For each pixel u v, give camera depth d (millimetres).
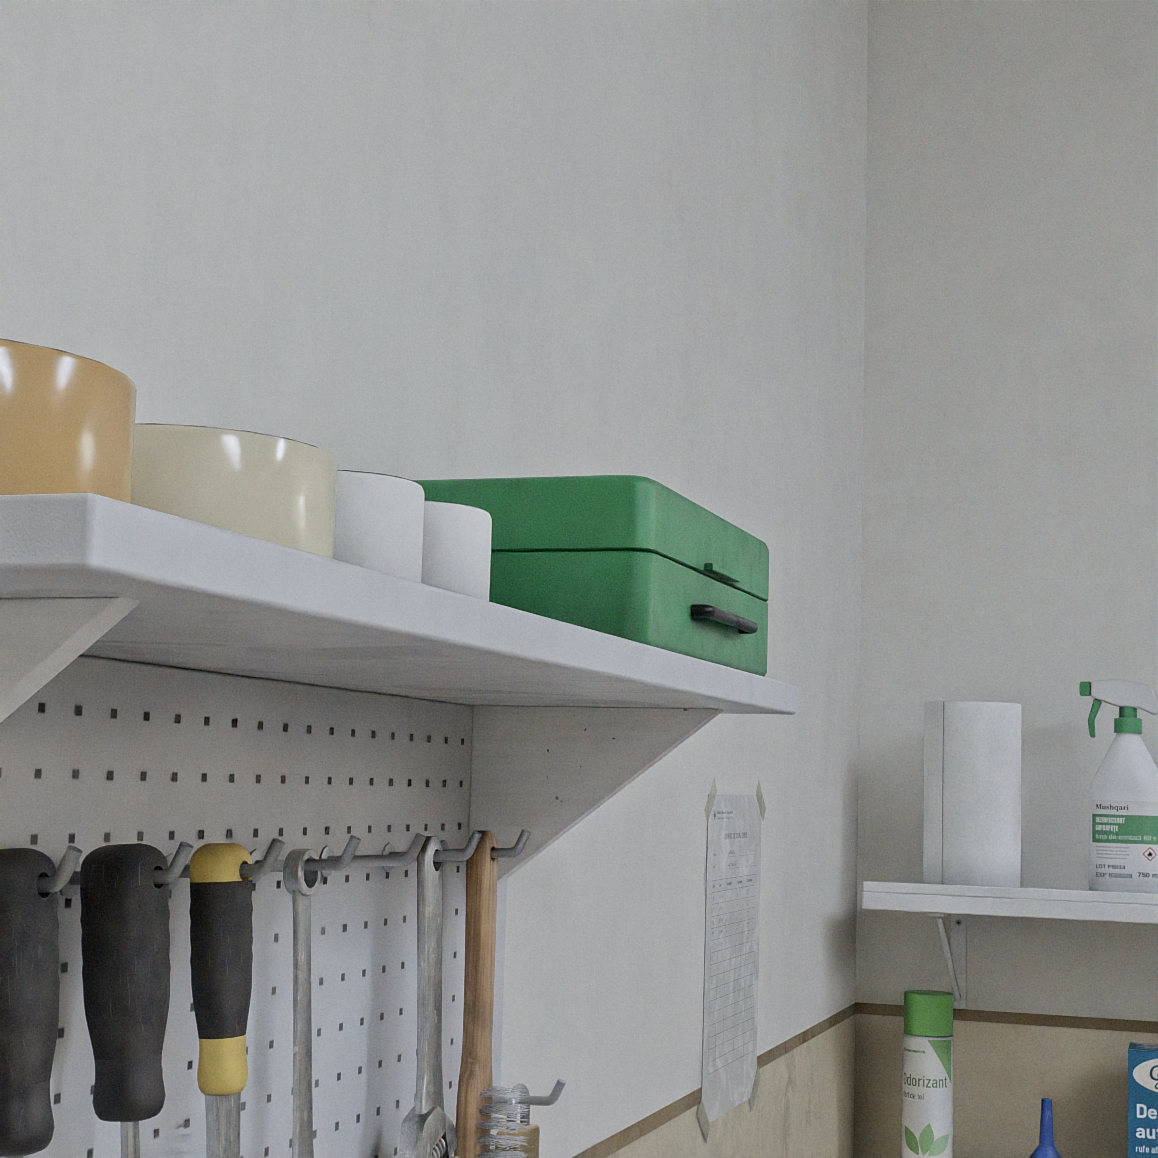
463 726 1123
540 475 1300
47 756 725
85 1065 747
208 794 840
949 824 2213
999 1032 2334
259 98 922
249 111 913
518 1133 1116
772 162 1985
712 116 1751
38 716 720
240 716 868
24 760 711
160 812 802
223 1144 779
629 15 1505
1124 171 2404
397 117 1078
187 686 824
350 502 734
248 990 793
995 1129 2323
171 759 811
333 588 547
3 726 699
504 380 1236
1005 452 2413
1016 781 2228
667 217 1605
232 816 860
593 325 1413
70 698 740
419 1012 993
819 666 2197
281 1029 903
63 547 432
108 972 709
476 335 1190
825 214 2251
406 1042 1041
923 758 2403
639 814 1515
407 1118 980
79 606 499
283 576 518
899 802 2407
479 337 1195
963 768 2212
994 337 2434
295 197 958
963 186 2469
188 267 858
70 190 770
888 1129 2365
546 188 1316
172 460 603
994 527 2407
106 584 463
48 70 756
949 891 2139
